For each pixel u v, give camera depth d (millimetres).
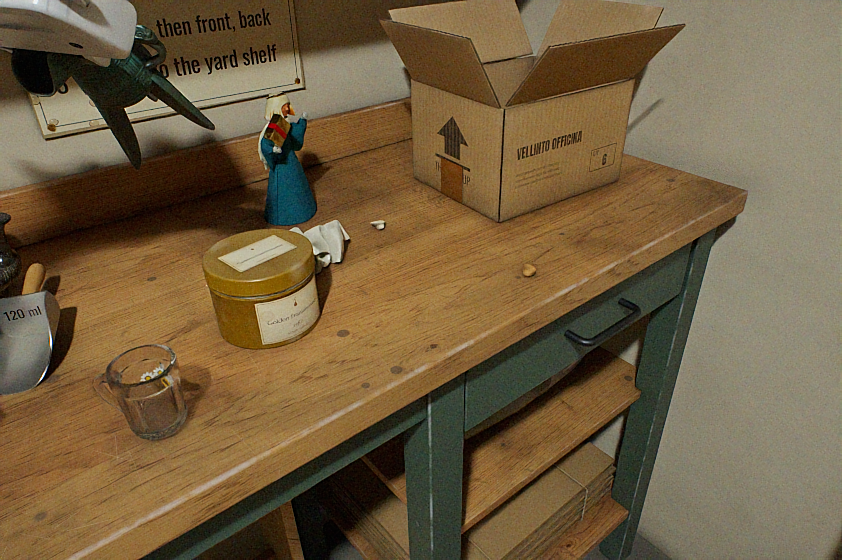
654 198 841
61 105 728
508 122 716
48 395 517
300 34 889
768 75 826
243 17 822
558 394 1060
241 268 544
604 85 790
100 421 489
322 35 912
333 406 499
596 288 685
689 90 919
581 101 775
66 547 392
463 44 658
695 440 1143
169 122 821
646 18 817
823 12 752
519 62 942
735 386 1035
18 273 637
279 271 539
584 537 1153
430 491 682
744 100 861
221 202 854
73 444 469
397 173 937
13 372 542
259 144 741
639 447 1117
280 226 786
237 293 533
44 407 504
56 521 409
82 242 757
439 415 630
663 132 976
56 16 356
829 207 824
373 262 702
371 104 1017
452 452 676
